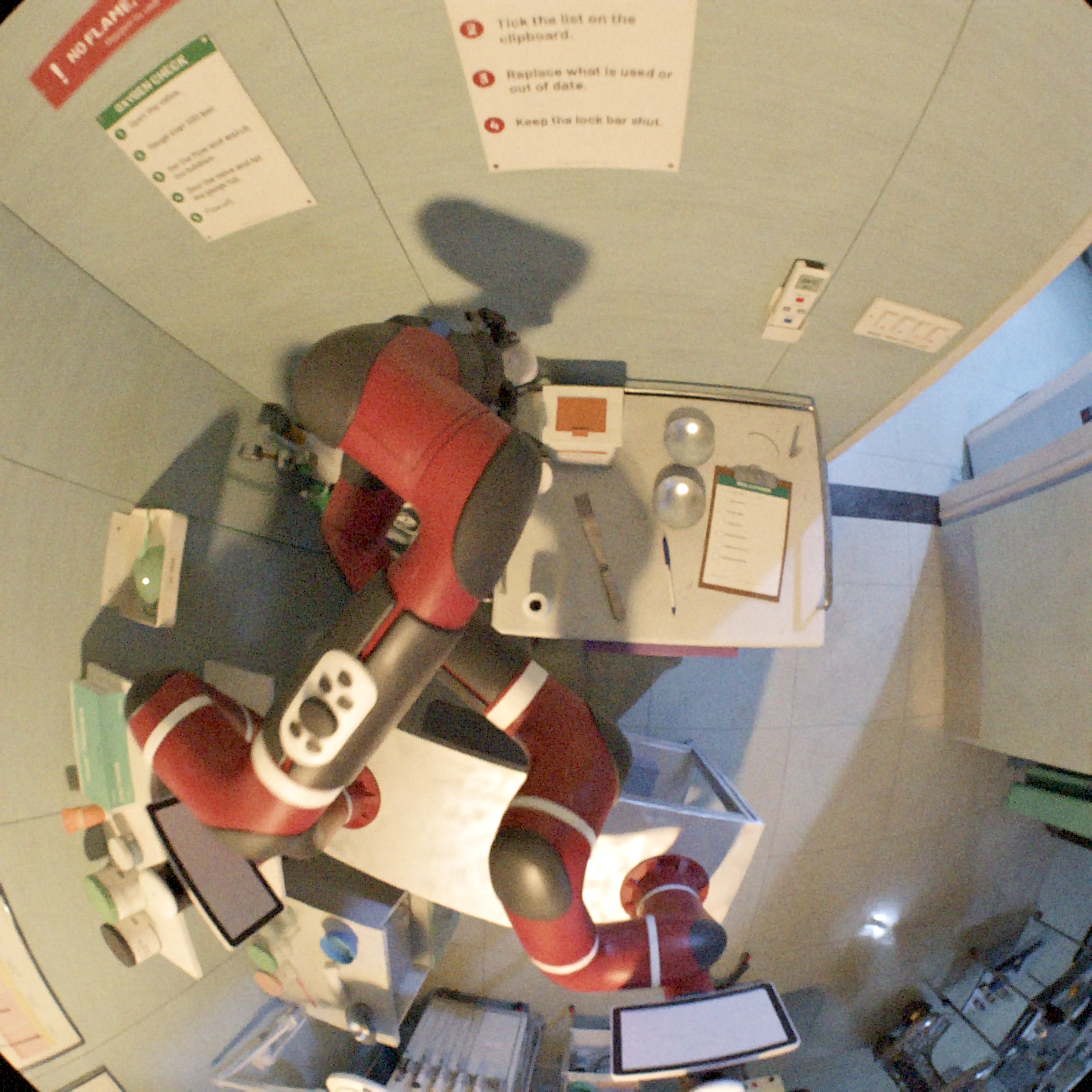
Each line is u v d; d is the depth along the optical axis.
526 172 0.410
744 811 0.904
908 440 1.755
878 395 0.774
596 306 0.660
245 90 0.234
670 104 0.297
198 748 0.310
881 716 1.558
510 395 0.531
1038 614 1.005
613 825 0.869
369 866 0.888
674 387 0.892
